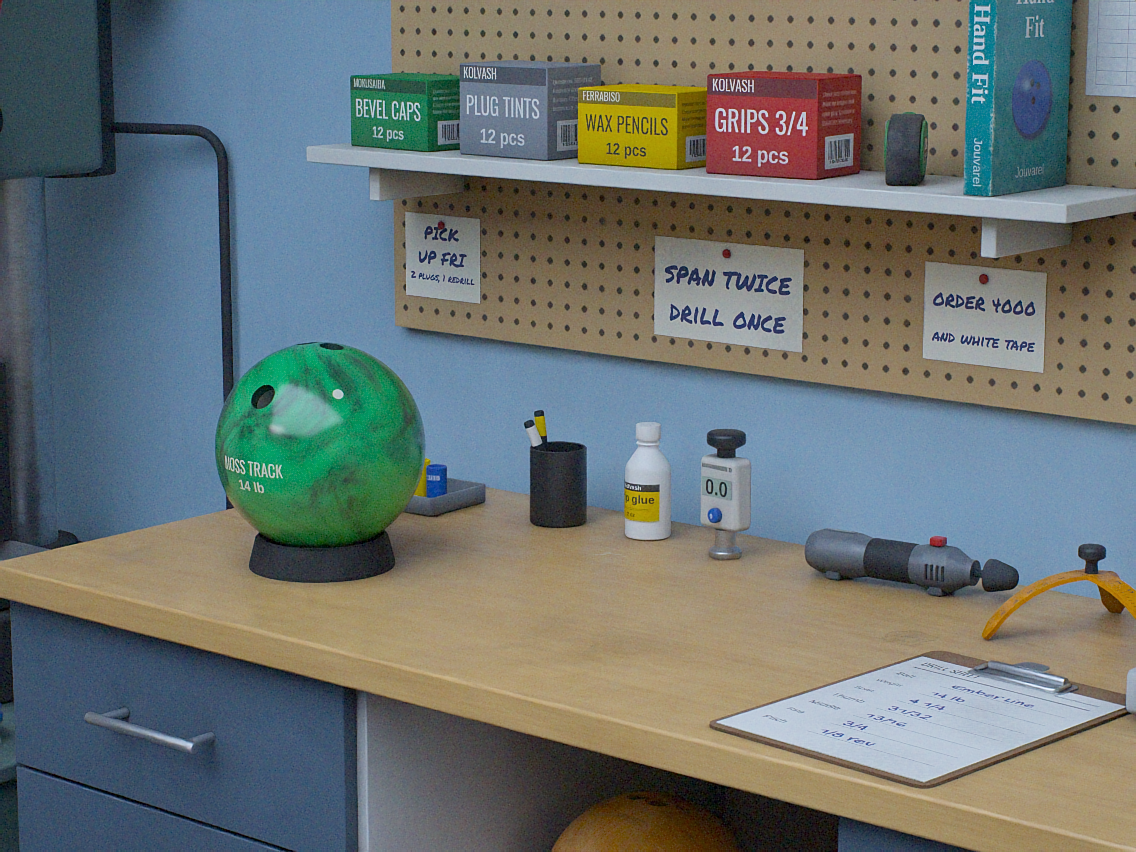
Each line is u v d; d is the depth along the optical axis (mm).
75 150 3227
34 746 2741
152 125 3318
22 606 2720
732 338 2812
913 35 2612
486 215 3018
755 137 2597
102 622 2604
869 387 2706
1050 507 2608
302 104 3215
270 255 3290
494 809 2594
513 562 2716
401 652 2378
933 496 2696
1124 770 2048
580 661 2349
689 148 2684
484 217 3021
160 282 3434
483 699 2275
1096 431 2562
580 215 2927
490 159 2797
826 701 2215
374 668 2359
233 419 2617
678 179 2623
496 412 3077
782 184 2541
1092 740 2123
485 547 2781
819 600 2563
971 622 2482
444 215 3060
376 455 2596
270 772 2504
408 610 2525
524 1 2935
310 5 3181
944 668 2314
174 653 2572
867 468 2745
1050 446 2598
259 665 2493
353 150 2915
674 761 2143
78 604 2624
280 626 2467
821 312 2732
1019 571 2642
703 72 2787
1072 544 2598
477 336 3055
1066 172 2523
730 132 2613
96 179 3488
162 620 2542
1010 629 2458
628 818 2518
